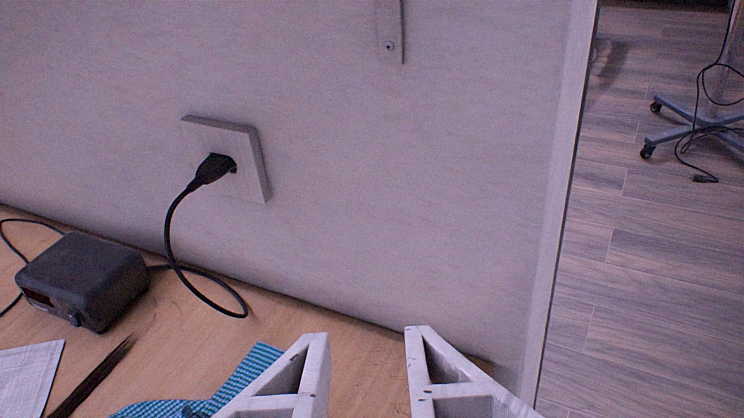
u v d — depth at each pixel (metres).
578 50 0.463
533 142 0.452
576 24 0.421
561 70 0.411
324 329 0.683
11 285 0.792
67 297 0.674
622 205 2.199
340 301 0.692
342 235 0.619
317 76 0.509
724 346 1.671
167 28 0.556
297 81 0.522
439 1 0.419
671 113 2.683
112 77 0.636
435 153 0.500
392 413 0.589
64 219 0.890
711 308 1.782
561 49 0.401
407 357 0.087
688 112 2.498
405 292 0.628
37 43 0.661
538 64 0.413
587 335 1.741
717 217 2.102
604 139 2.562
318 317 0.699
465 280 0.575
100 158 0.743
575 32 0.425
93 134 0.718
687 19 3.503
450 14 0.421
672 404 1.543
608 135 2.584
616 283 1.894
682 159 2.396
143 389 0.638
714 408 1.525
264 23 0.501
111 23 0.587
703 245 1.997
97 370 0.655
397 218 0.567
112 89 0.649
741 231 2.035
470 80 0.445
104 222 0.839
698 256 1.958
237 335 0.687
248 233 0.694
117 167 0.738
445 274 0.583
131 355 0.677
